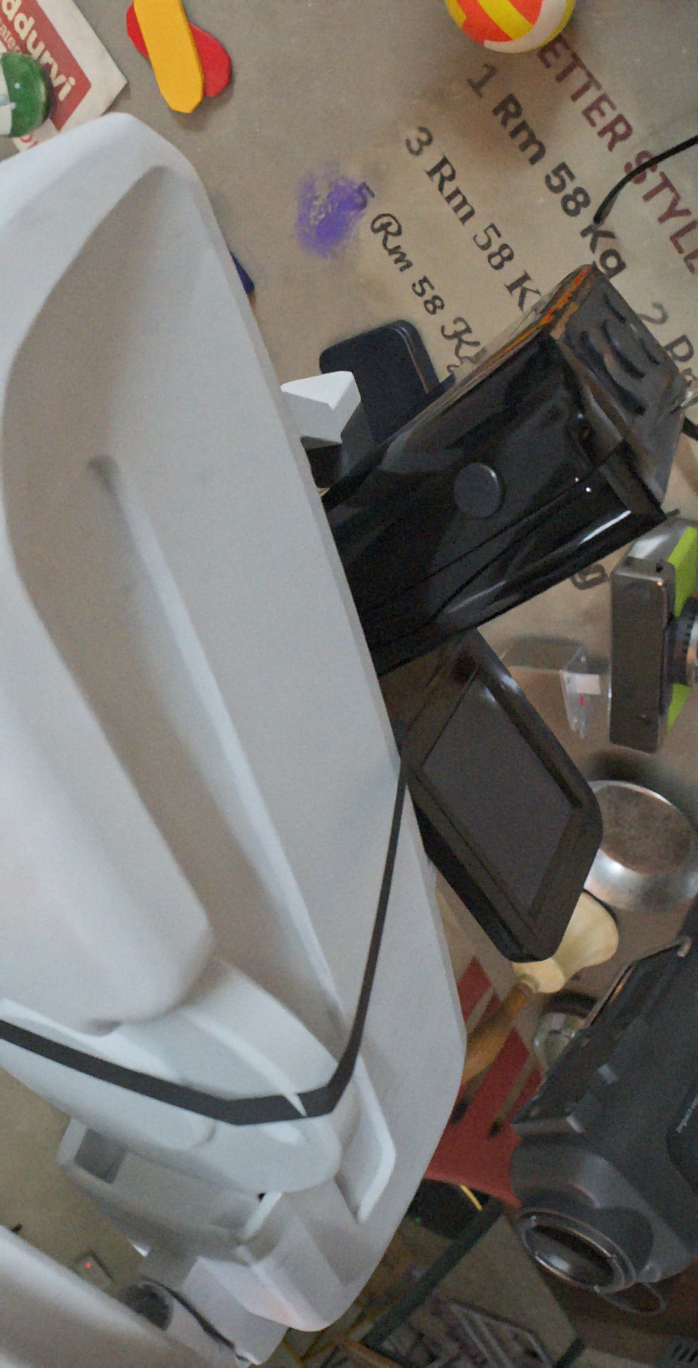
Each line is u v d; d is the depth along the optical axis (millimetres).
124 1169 105
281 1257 87
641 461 97
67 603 77
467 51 391
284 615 100
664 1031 152
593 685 436
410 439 127
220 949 83
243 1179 89
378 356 498
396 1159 115
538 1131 151
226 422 96
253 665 94
